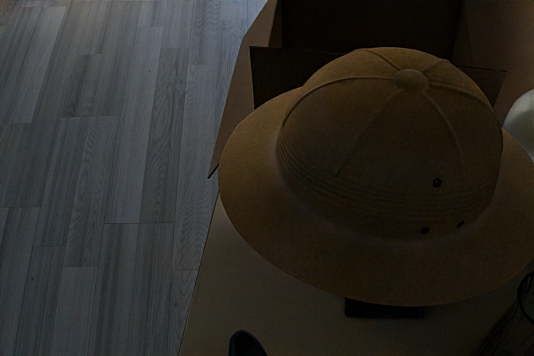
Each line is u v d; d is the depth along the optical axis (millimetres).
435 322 789
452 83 572
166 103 2051
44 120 2019
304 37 1421
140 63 2169
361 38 1401
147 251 1721
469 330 781
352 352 769
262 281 831
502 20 1114
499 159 592
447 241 595
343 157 556
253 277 835
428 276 586
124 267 1691
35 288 1651
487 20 1161
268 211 620
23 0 2425
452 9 1304
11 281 1663
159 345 1556
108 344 1557
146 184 1857
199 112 2024
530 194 652
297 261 599
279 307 808
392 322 792
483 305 801
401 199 556
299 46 1442
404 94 557
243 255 855
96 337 1568
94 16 2337
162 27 2283
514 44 1053
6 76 2153
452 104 557
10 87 2118
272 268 842
